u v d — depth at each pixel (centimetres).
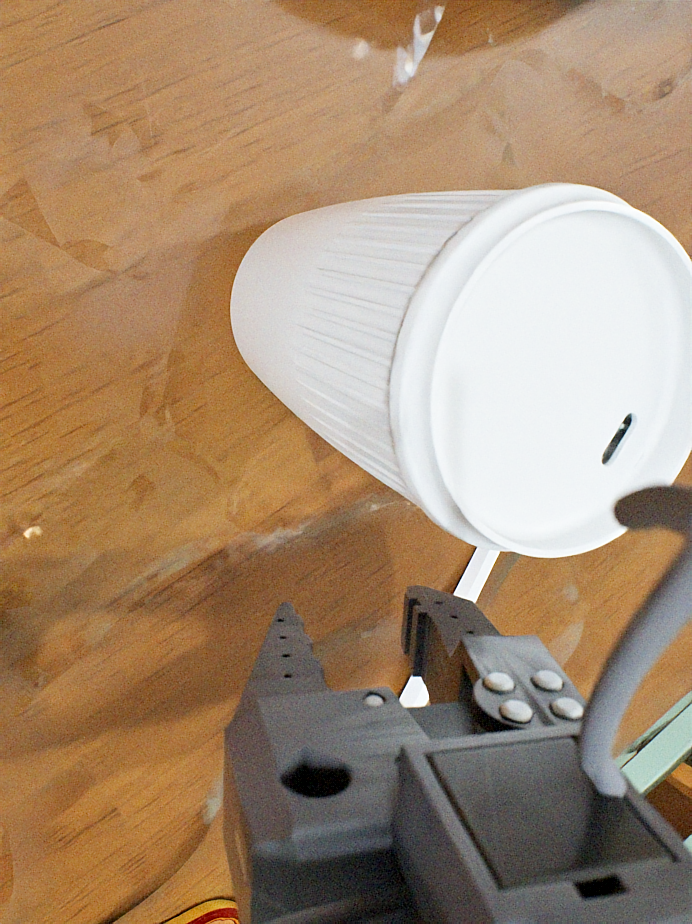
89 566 31.4
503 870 11.5
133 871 36.1
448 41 32.9
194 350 31.1
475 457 22.0
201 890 38.2
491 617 42.9
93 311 28.9
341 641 38.4
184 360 31.0
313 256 25.6
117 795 34.7
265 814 14.9
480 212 20.8
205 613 34.4
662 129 39.7
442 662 21.5
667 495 7.9
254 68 29.4
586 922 10.8
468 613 23.4
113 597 32.2
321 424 25.9
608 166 38.7
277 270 27.2
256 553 34.8
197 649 34.7
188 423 31.8
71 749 33.0
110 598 32.1
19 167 26.6
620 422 24.4
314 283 24.9
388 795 15.1
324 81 30.8
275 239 28.9
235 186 30.2
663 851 12.0
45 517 30.0
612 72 37.3
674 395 24.8
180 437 31.8
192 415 31.8
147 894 36.8
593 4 35.8
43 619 31.0
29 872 33.6
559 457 23.5
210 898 38.6
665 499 7.9
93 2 26.4
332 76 30.9
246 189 30.4
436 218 22.4
